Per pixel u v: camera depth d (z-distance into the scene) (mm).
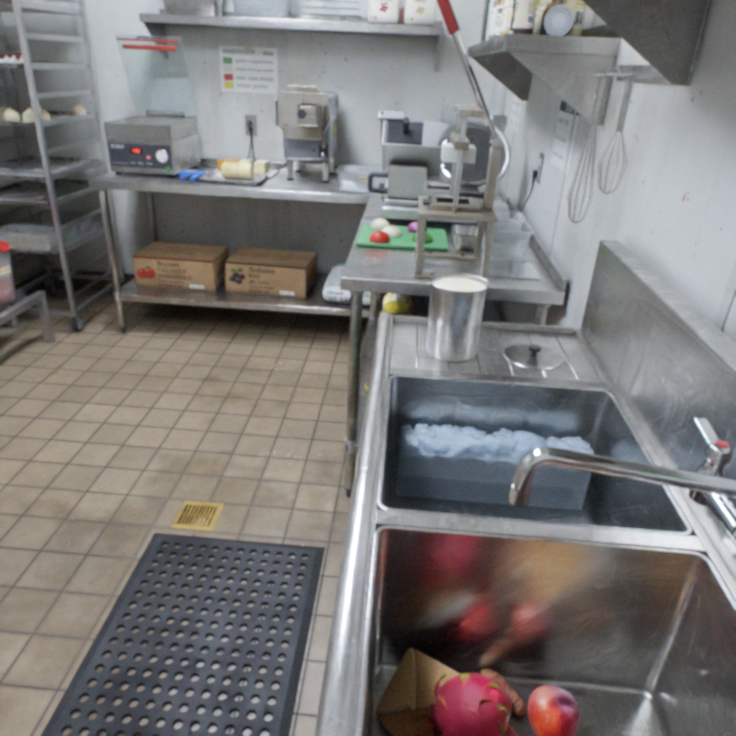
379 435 1061
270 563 2004
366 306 3491
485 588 889
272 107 3622
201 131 3714
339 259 4010
